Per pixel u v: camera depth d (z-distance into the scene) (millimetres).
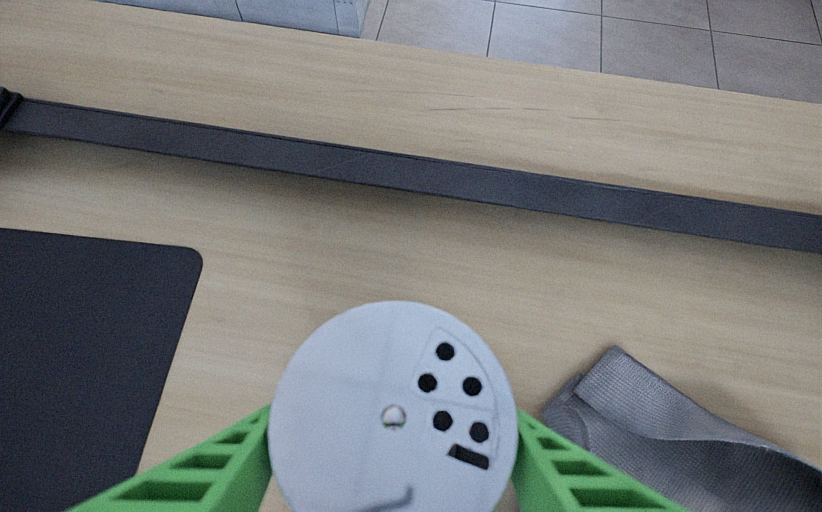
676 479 205
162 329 240
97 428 219
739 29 1622
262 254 260
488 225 270
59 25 334
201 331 241
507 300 251
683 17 1643
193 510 77
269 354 236
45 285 249
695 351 240
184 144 260
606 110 308
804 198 281
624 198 250
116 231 265
